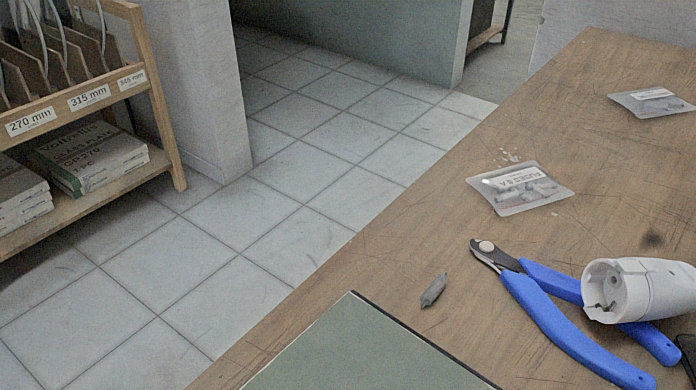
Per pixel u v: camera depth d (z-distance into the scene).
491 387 0.311
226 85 1.771
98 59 1.529
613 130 0.580
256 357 0.348
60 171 1.688
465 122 2.337
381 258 0.422
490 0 2.857
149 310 1.495
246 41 3.091
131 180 1.764
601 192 0.491
